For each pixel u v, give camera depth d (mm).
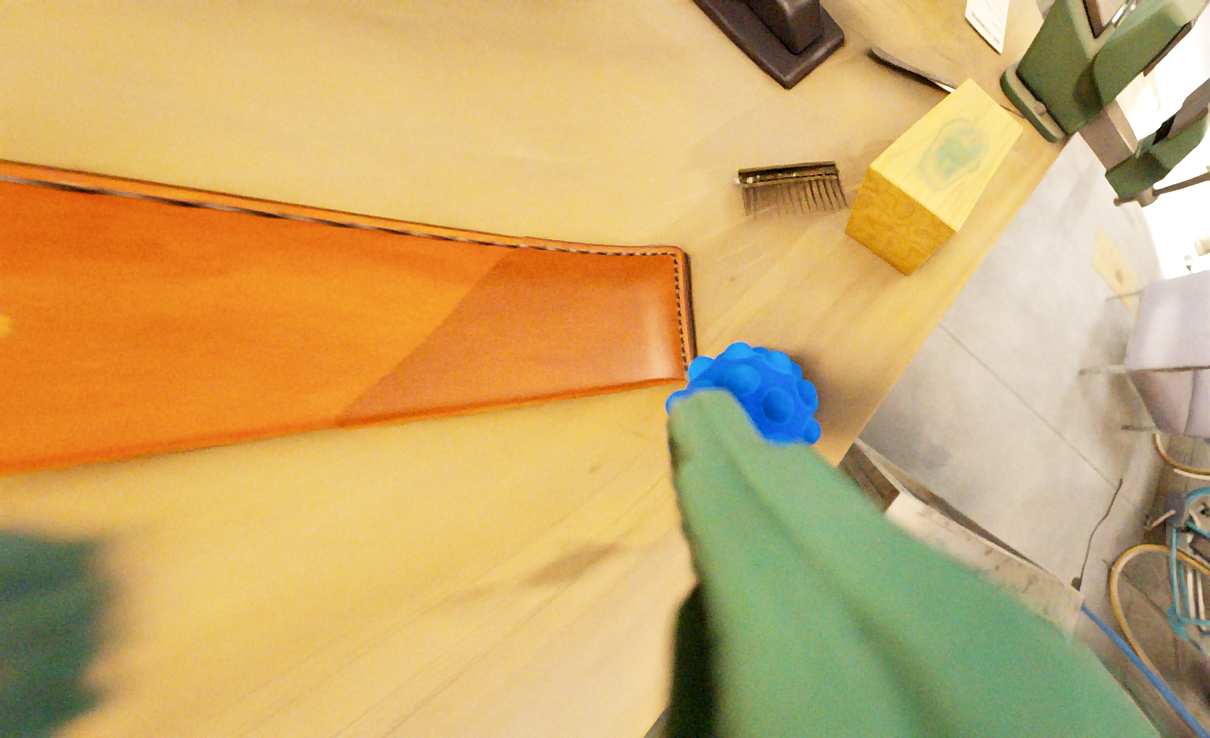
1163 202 2767
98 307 90
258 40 108
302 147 106
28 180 93
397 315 98
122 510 94
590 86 130
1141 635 1541
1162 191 302
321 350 95
